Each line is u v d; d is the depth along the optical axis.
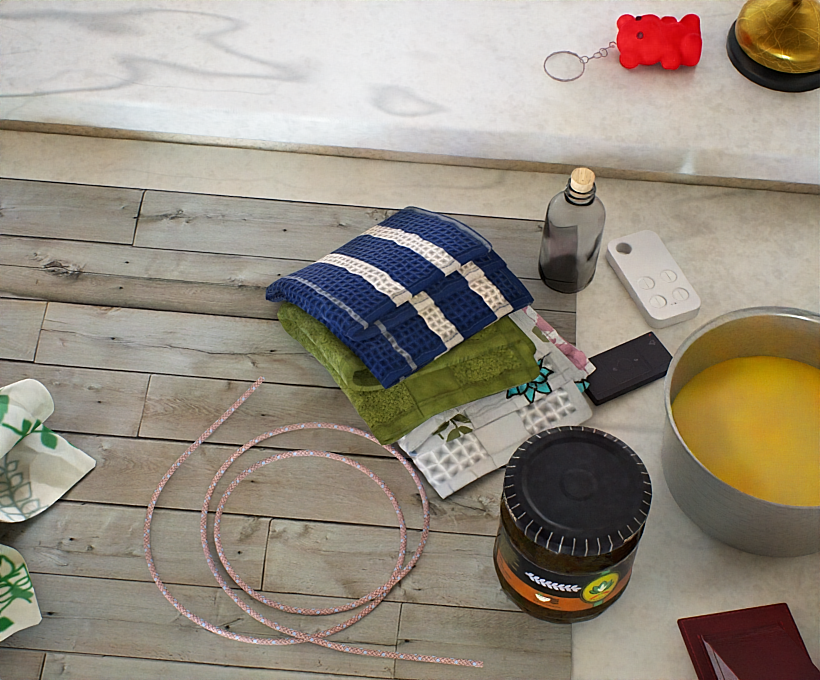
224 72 1.376
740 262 1.356
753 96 1.387
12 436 1.184
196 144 1.404
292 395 1.263
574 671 1.152
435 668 1.146
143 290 1.311
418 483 1.222
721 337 1.240
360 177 1.388
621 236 1.365
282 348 1.286
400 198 1.377
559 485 1.112
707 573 1.198
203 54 1.386
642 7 1.438
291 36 1.401
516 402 1.248
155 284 1.315
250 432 1.244
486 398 1.244
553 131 1.356
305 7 1.421
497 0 1.436
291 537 1.197
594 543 1.089
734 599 1.188
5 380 1.259
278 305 1.309
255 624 1.158
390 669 1.144
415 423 1.220
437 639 1.158
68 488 1.207
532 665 1.150
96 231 1.341
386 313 1.243
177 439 1.237
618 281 1.340
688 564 1.202
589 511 1.102
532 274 1.336
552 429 1.137
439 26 1.415
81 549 1.184
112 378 1.264
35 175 1.374
